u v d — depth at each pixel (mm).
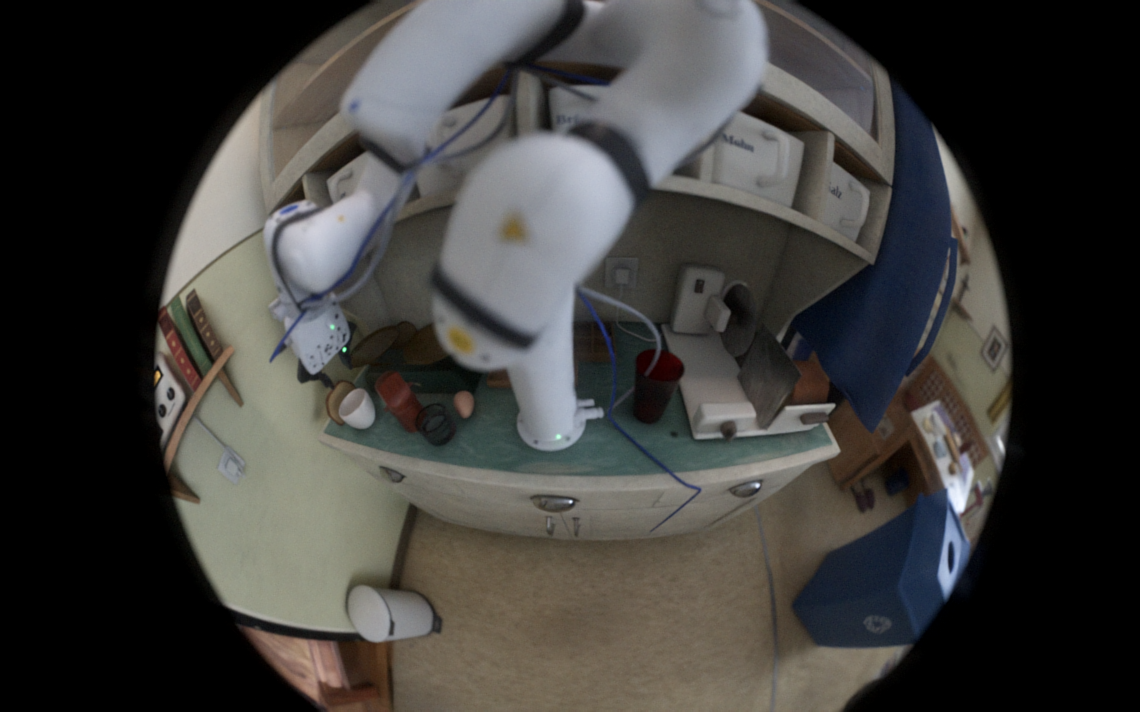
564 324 279
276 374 331
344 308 453
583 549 933
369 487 715
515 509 537
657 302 640
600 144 102
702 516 660
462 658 460
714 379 477
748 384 429
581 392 490
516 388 324
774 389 342
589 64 123
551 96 161
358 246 148
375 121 52
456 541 919
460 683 342
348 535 513
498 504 516
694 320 564
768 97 103
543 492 360
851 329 321
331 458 542
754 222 446
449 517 843
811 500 919
